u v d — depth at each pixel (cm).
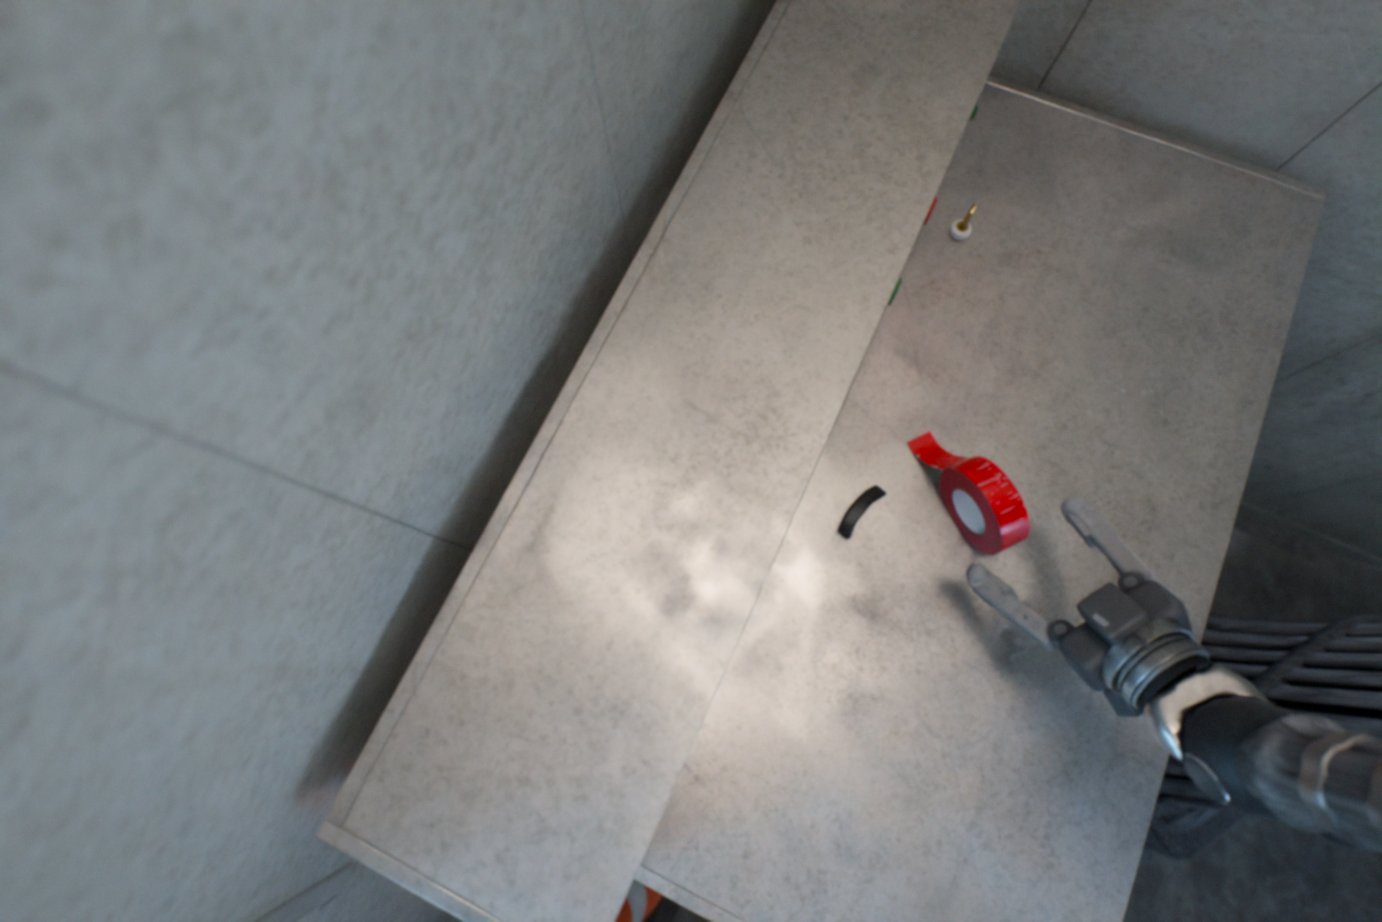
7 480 20.7
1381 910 139.9
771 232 55.5
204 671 32.7
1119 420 73.3
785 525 49.2
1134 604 49.2
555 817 44.7
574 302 55.8
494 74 34.1
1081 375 74.7
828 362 52.4
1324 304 99.4
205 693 33.5
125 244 21.1
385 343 35.1
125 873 33.6
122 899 34.2
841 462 73.0
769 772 65.3
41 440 21.2
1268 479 145.5
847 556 70.4
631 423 51.6
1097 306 76.8
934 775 64.8
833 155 57.2
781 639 68.4
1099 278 77.7
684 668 46.9
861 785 64.7
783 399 51.7
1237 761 41.5
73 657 25.6
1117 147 82.1
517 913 43.3
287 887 51.8
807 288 54.1
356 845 44.6
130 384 23.2
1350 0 66.5
